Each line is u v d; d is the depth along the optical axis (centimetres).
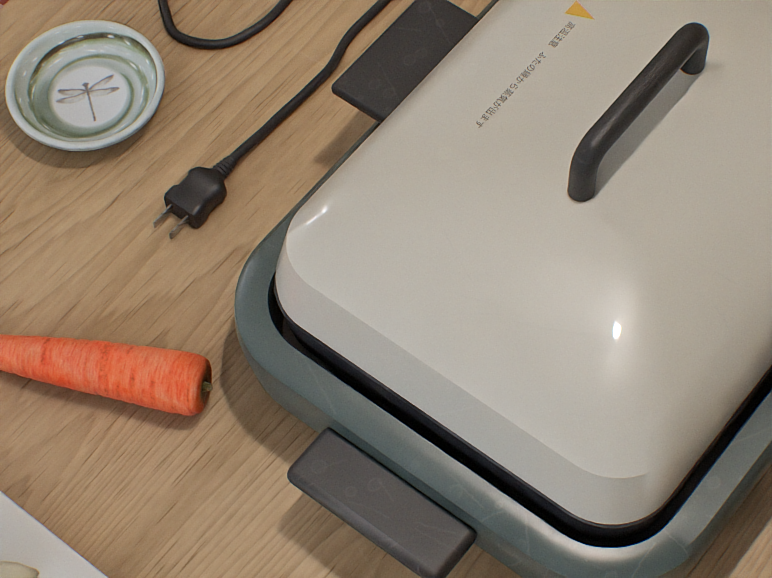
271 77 117.2
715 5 102.0
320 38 118.7
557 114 98.4
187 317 108.6
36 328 108.5
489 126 98.3
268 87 116.8
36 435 105.0
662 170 96.4
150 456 104.2
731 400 93.9
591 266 93.8
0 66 118.2
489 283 93.6
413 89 106.4
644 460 90.1
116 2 120.5
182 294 109.4
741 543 100.7
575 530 94.9
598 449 90.1
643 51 100.3
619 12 101.8
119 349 104.0
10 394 106.4
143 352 103.7
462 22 108.7
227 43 118.0
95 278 110.1
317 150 114.3
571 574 93.3
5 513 101.1
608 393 90.4
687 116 98.1
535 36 101.4
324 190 98.1
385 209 96.0
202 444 104.5
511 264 94.1
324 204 97.0
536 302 93.0
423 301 93.6
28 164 114.3
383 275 94.4
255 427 104.9
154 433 104.9
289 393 99.6
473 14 119.3
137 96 115.5
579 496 91.6
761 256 94.1
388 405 99.2
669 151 97.0
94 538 101.8
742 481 95.4
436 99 99.5
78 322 108.6
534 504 95.8
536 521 94.5
